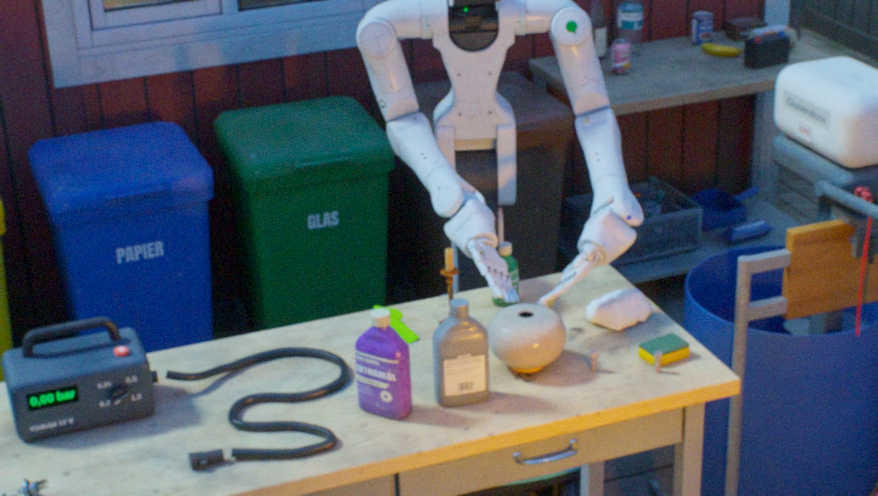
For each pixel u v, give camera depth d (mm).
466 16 3612
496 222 3888
